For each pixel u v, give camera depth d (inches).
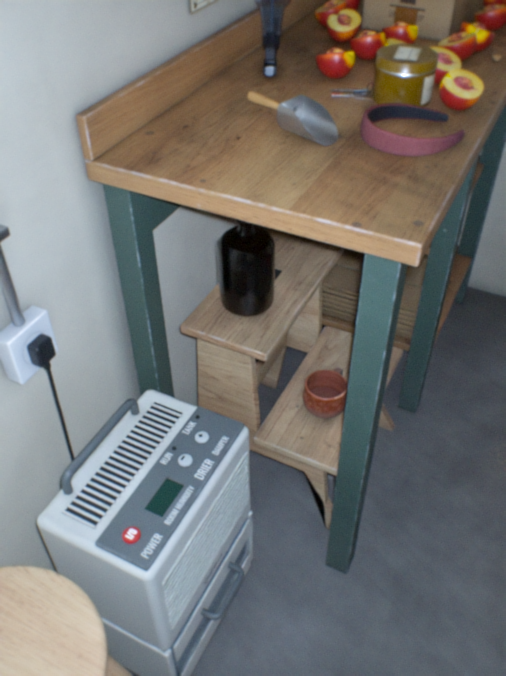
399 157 38.23
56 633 33.83
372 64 49.68
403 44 44.10
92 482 39.66
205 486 39.57
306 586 54.01
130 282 44.37
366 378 39.49
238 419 54.09
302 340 64.26
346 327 67.81
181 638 42.92
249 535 50.67
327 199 34.72
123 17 38.11
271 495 60.69
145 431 42.72
